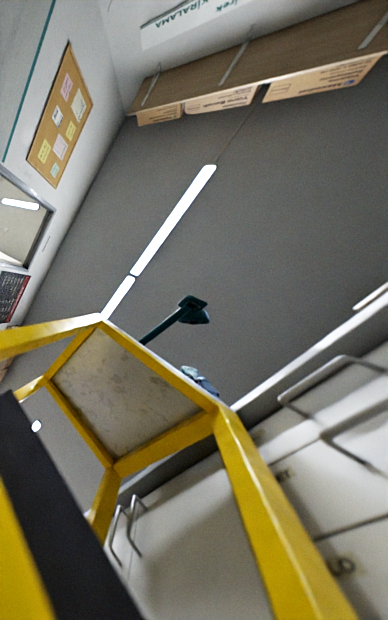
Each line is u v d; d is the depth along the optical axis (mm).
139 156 1917
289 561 154
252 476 227
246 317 1324
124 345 520
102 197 2197
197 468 420
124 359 543
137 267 1837
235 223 1389
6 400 234
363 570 169
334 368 288
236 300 1364
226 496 320
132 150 1972
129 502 537
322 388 315
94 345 615
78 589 127
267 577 156
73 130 1671
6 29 1032
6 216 3707
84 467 2177
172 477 469
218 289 1437
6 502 118
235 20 1092
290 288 1195
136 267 1844
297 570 148
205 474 390
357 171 1051
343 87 1097
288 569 151
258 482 220
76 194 2212
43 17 1107
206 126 1541
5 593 81
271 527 178
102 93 1669
